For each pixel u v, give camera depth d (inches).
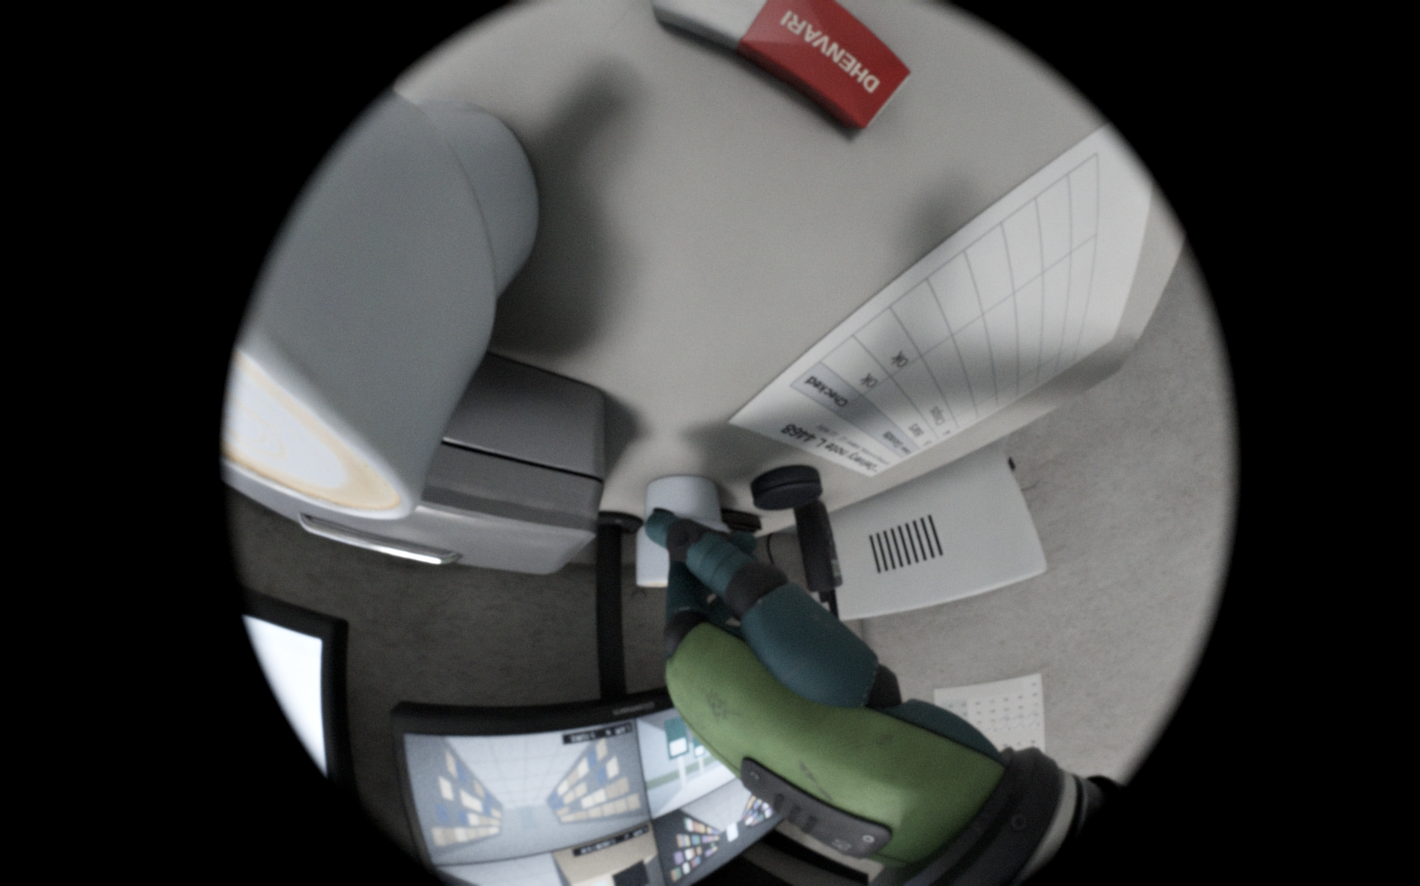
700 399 5.90
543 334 3.75
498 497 2.99
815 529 11.97
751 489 10.32
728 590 3.11
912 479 13.92
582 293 3.31
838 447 8.58
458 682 6.59
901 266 3.27
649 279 3.34
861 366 5.34
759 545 24.60
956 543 11.19
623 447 7.22
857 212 2.59
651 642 14.22
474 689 6.93
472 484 2.78
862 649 2.21
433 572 7.95
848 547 15.93
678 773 7.01
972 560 10.32
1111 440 13.21
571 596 12.45
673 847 4.72
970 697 18.15
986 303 3.64
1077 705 8.80
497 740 4.21
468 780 2.84
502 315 3.20
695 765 7.59
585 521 3.74
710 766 7.89
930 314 4.05
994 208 2.04
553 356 4.20
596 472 4.13
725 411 6.38
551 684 9.49
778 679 2.11
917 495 13.48
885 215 2.58
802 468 9.39
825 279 3.57
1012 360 5.03
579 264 2.90
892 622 28.81
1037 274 2.78
